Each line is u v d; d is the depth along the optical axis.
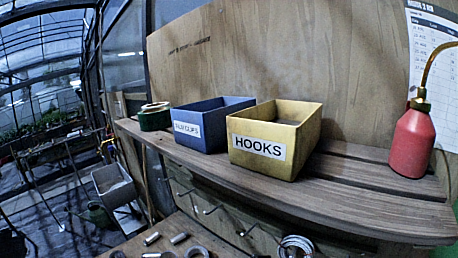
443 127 0.137
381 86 0.224
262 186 0.201
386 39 0.189
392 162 0.176
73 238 1.244
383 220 0.106
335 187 0.176
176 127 0.333
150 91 0.821
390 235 0.092
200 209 0.778
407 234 0.077
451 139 0.122
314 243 0.375
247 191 0.204
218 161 0.270
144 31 0.731
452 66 0.095
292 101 0.331
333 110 0.301
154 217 1.764
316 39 0.281
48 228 1.200
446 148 0.133
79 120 4.200
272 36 0.339
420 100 0.130
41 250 0.806
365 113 0.258
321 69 0.295
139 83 0.920
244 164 0.241
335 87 0.286
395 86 0.204
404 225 0.087
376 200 0.135
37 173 2.472
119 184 1.558
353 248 0.294
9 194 1.349
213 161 0.271
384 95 0.224
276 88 0.372
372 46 0.213
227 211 0.592
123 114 1.211
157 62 0.668
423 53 0.142
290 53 0.326
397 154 0.165
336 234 0.347
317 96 0.316
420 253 0.152
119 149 1.720
